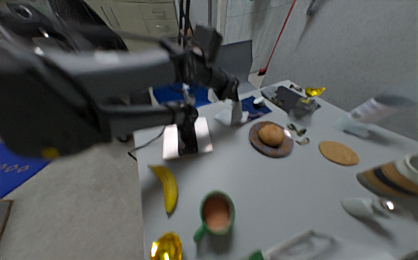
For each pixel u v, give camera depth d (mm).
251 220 338
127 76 204
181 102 384
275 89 691
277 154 434
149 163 432
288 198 371
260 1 1550
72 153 199
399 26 556
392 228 349
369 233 339
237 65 1083
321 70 747
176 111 319
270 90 682
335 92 726
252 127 510
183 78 282
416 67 552
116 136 243
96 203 1023
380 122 646
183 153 427
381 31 582
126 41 2025
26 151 169
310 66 784
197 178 401
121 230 922
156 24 2021
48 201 1050
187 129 396
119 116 218
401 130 616
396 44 566
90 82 178
